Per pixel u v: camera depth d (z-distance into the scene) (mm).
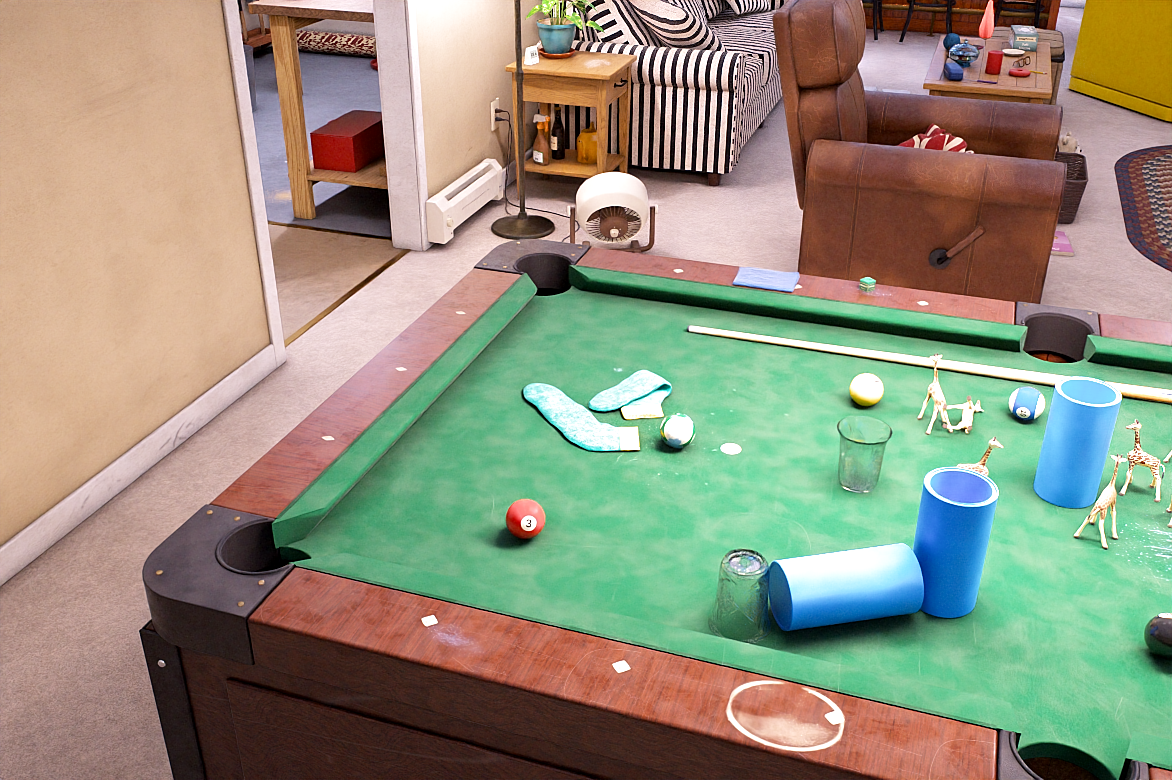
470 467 1803
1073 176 5198
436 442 1869
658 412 1940
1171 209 5092
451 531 1652
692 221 4964
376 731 1448
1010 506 1711
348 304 4193
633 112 5311
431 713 1408
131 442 3139
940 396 1881
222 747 1583
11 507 2761
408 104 4372
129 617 2653
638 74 5183
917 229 3784
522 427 1912
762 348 2173
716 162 5288
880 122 4350
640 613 1493
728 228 4890
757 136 6103
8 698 2424
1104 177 5504
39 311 2746
